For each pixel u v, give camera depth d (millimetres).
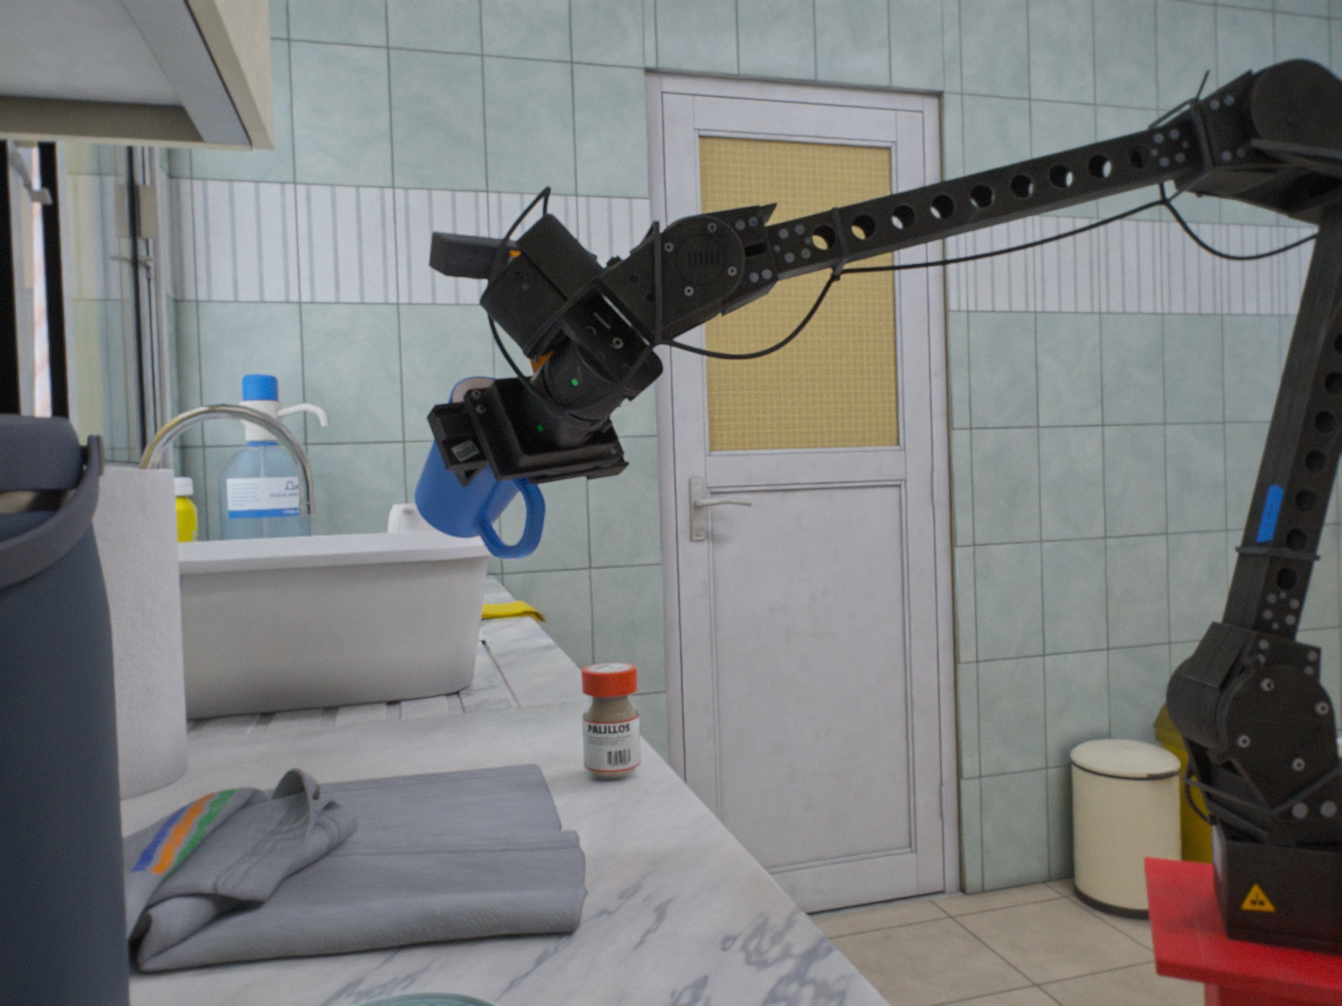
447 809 607
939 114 2451
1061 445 2525
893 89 2402
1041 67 2493
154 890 436
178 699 708
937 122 2444
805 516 2377
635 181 2212
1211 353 2648
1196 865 759
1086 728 2557
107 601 299
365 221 2057
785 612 2366
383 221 2067
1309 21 2723
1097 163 661
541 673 1042
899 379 2431
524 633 1314
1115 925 2282
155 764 680
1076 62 2521
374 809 612
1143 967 2090
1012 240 2478
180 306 1964
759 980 400
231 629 879
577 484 2186
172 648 701
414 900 449
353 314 2053
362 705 921
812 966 410
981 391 2459
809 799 2390
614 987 398
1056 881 2532
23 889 263
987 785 2479
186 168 1963
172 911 427
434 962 424
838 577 2403
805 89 2348
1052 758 2530
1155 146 632
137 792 668
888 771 2447
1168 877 739
